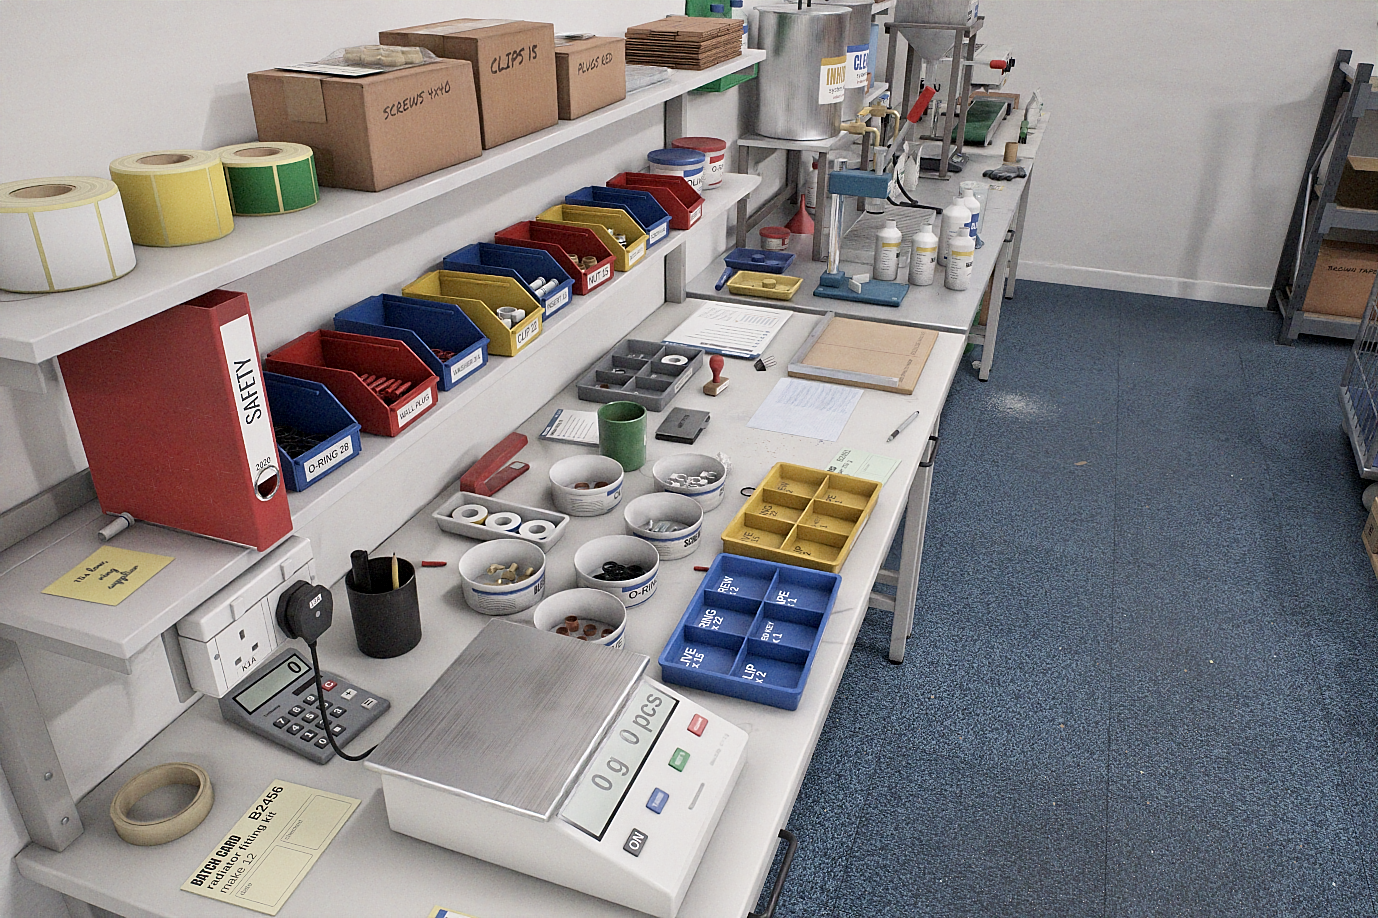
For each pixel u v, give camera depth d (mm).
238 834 1064
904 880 2121
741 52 2111
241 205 1005
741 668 1301
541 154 1814
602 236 1682
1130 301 5244
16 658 958
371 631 1293
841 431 1895
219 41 1114
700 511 1557
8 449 965
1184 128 4981
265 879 1016
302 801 1104
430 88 1145
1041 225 5396
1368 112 4702
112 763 1144
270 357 1180
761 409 1972
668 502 1597
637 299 2340
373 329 1277
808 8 2654
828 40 2603
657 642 1351
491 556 1475
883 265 2633
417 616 1327
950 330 2379
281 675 1247
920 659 2742
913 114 2378
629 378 2040
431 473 1656
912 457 1811
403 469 1580
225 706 1202
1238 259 5148
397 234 1466
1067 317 5029
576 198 1854
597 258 1670
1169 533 3308
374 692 1260
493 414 1812
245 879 1016
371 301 1352
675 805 1039
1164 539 3277
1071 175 5243
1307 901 2089
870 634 2833
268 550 995
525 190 1783
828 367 2125
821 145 2656
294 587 1011
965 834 2228
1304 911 2068
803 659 1304
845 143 4076
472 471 1650
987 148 4107
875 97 3361
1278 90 4784
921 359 2168
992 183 3594
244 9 1138
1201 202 5094
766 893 2089
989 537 3274
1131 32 4884
